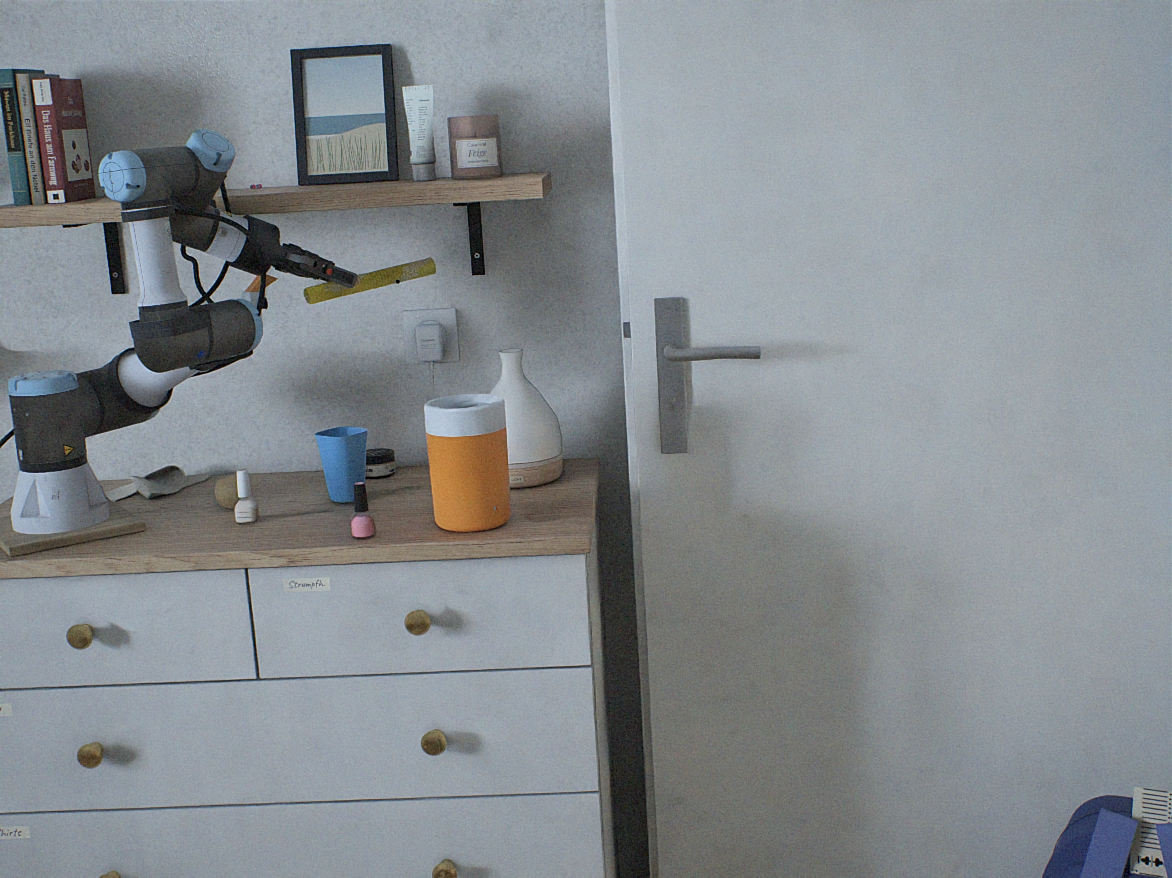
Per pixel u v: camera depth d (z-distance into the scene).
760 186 2.119
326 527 2.067
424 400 2.396
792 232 2.131
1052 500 2.200
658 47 2.083
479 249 2.334
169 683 2.039
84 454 2.105
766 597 2.248
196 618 2.013
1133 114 2.079
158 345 1.942
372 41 2.279
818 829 2.325
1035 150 2.094
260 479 2.364
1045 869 2.142
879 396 2.176
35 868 2.101
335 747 2.046
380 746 2.043
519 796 2.052
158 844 2.086
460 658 2.012
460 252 2.343
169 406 2.413
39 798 2.078
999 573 2.227
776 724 2.290
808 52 2.077
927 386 2.171
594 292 2.349
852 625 2.252
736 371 2.176
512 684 2.017
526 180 2.117
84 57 2.300
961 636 2.250
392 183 2.213
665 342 2.164
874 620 2.249
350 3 2.269
